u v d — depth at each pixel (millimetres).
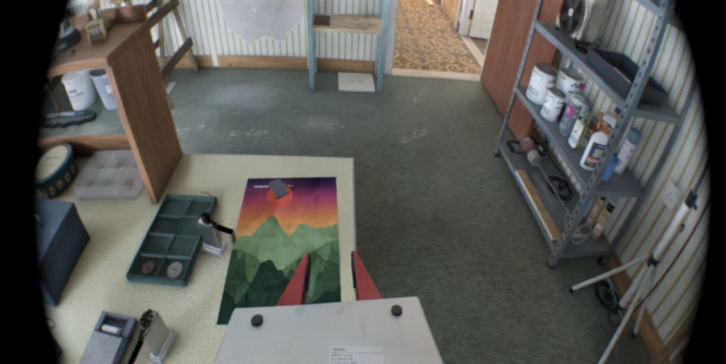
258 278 601
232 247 642
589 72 1368
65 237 531
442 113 2671
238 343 132
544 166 2125
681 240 1219
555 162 2172
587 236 1640
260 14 2690
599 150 1420
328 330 141
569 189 1972
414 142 2349
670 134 1286
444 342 1364
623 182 1453
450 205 1937
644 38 1413
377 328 143
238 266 614
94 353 445
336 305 157
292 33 2807
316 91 2727
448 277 1589
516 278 1619
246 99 2546
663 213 1334
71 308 503
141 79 615
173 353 490
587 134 1722
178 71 2806
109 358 446
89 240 607
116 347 460
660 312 1322
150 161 663
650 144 1415
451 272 1611
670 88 1270
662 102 1263
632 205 1537
